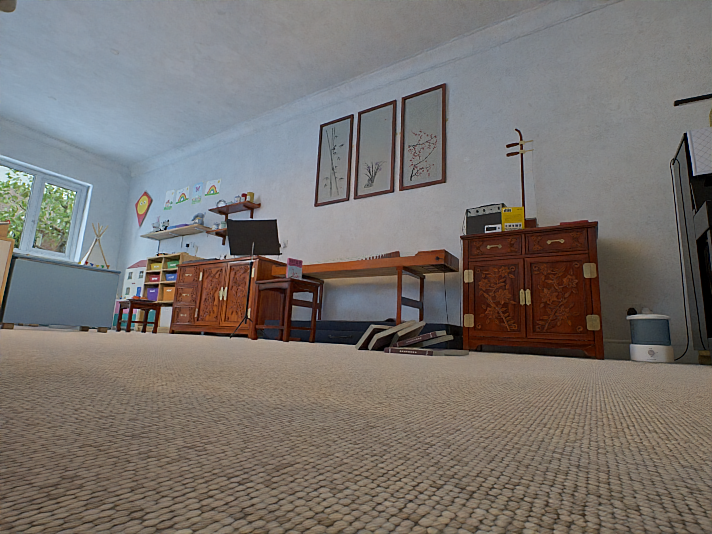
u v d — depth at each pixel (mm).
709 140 1905
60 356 588
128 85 3991
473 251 2509
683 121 2308
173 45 3397
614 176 2454
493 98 3002
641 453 191
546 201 2652
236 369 519
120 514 103
